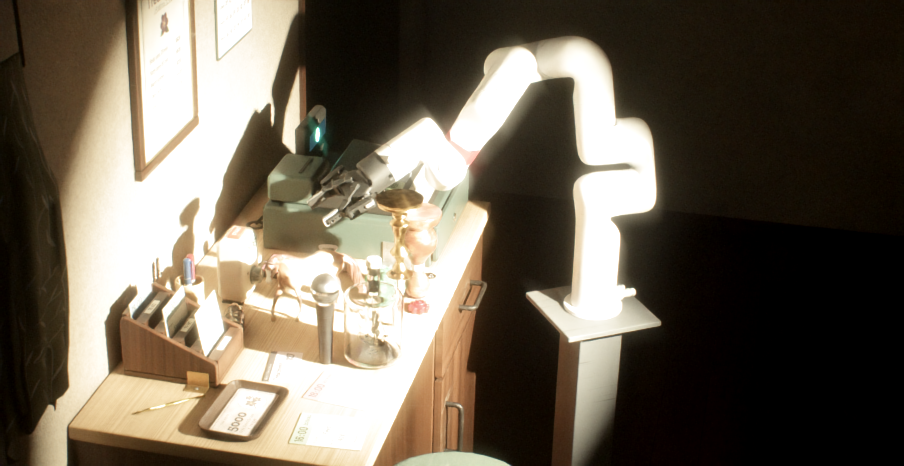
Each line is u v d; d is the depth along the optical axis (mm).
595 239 3336
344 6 6787
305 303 3148
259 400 2803
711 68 5103
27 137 2281
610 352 3461
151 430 2711
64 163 2594
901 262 5156
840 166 5146
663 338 4658
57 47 2515
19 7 2366
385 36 4837
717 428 4215
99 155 2733
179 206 3156
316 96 6407
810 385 4428
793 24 4986
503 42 5217
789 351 4603
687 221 5334
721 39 5057
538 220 5383
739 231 5309
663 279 5006
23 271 2299
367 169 3181
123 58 2788
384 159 3185
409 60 5068
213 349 2887
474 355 3697
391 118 4945
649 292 4923
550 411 4277
